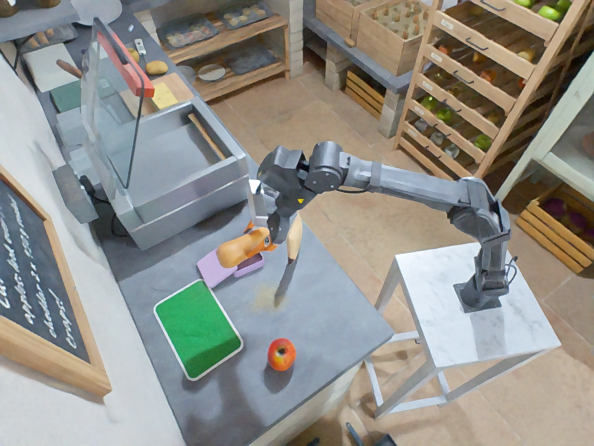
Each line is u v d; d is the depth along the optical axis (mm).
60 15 1226
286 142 2613
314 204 2308
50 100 1511
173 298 1021
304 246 1116
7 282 407
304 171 689
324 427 1618
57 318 486
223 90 2755
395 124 2532
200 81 2834
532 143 1828
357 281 2008
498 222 720
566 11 1495
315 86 2970
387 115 2498
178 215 1069
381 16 2327
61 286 565
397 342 1823
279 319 989
